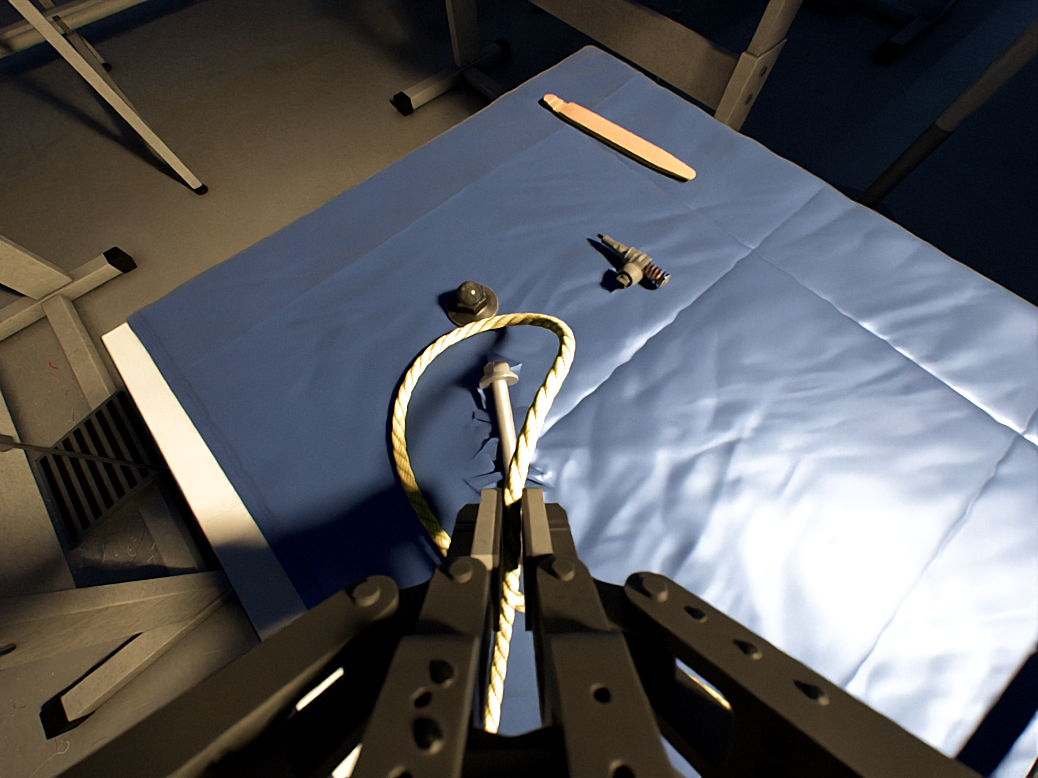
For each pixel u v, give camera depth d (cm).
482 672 7.8
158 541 78.7
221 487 17.7
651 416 18.4
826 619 15.2
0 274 93.2
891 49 134.8
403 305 21.1
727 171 24.3
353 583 7.7
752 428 18.1
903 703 14.1
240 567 16.4
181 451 18.3
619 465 17.6
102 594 52.9
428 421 18.5
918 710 14.0
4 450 53.3
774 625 15.1
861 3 150.7
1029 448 17.5
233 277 21.9
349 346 20.2
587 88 27.6
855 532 16.3
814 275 21.3
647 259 20.5
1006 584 15.5
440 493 17.3
